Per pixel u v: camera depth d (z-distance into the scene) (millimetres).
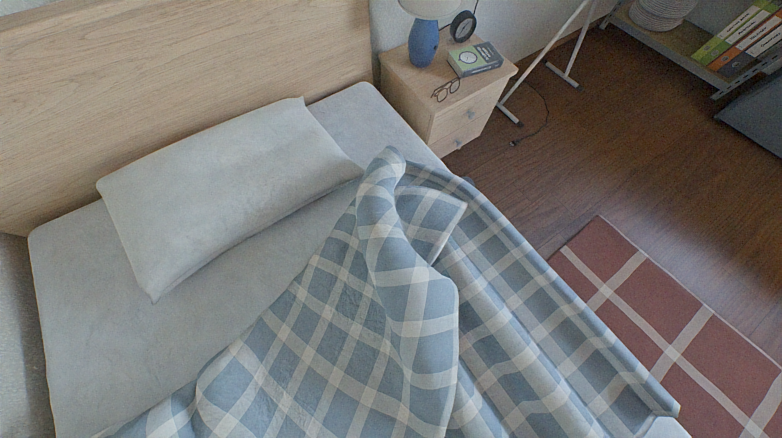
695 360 1049
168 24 568
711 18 1731
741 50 1484
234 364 488
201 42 624
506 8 1221
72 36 505
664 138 1512
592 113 1580
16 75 505
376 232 504
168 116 710
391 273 469
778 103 1346
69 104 579
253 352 512
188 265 592
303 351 522
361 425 475
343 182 735
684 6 1614
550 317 608
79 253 682
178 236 572
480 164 1415
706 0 1711
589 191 1360
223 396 462
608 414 536
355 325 543
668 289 1159
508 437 511
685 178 1404
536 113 1572
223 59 678
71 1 482
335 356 519
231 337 609
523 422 528
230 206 607
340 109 899
